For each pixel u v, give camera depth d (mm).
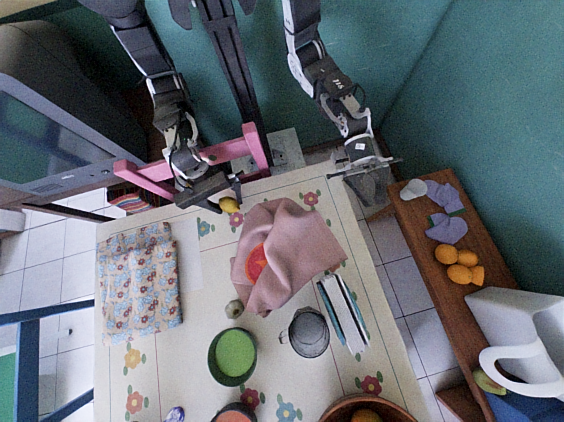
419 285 1171
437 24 788
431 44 845
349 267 516
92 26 530
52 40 404
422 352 1074
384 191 416
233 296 515
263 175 672
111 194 916
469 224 822
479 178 803
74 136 424
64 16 496
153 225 574
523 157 639
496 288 707
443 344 1077
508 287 745
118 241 565
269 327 489
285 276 477
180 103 447
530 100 582
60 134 410
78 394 1124
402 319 1126
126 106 592
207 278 533
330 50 780
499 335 644
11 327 1259
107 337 476
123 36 340
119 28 337
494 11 605
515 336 589
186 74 721
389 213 1113
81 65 466
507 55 605
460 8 695
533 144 604
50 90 353
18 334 570
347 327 401
